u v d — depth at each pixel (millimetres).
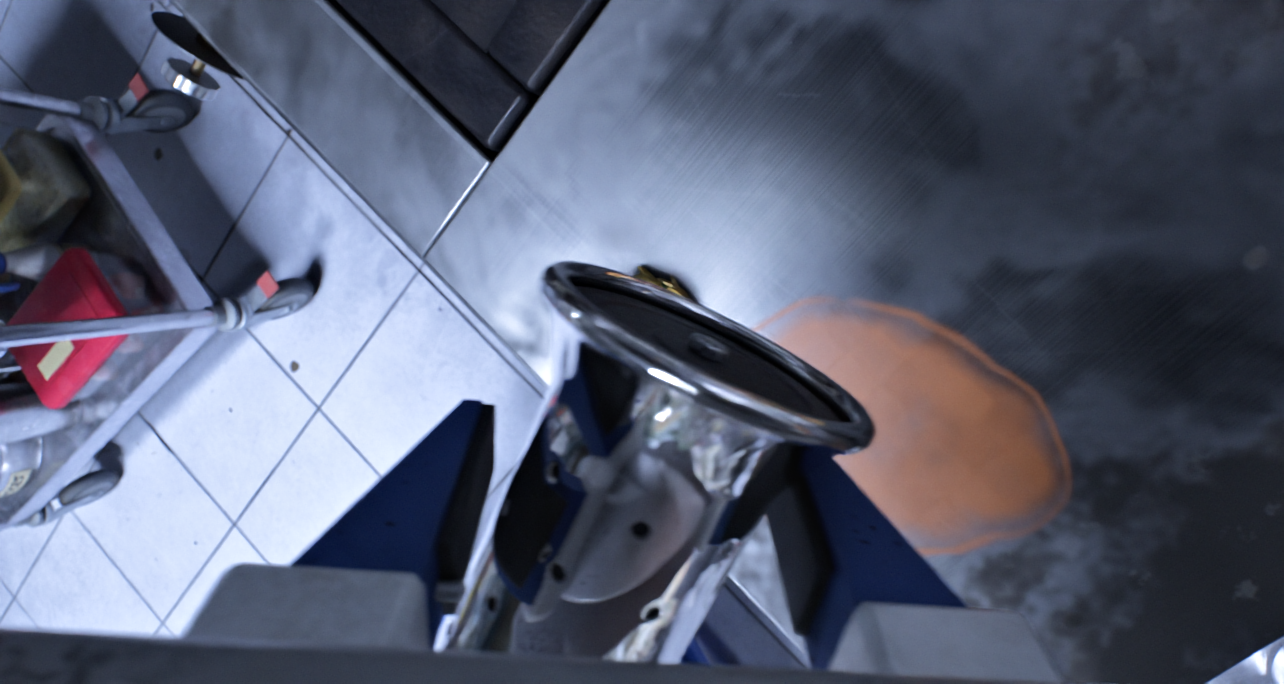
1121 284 260
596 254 325
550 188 327
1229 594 263
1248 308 249
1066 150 259
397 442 1119
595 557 83
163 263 985
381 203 359
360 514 78
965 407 283
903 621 71
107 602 1409
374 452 1137
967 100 267
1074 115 257
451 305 1051
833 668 77
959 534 291
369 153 356
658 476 79
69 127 995
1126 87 251
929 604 77
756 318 305
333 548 73
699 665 51
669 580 84
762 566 321
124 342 989
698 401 69
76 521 1403
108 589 1402
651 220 314
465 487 86
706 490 80
